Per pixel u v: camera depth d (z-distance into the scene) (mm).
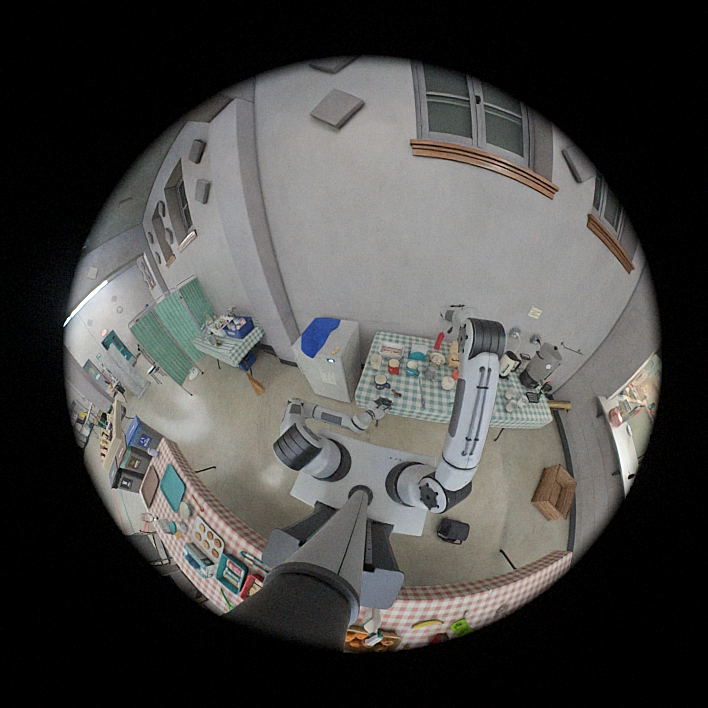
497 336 237
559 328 806
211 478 950
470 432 238
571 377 1012
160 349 1175
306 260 1220
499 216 548
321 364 1309
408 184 619
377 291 1293
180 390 1795
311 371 1451
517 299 886
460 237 775
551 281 624
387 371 1171
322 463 397
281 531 143
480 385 241
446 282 1051
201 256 1325
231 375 2096
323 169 613
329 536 68
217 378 2045
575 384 915
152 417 1234
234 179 496
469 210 615
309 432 407
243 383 1985
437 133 333
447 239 820
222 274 1522
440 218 731
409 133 326
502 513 658
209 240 1127
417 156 449
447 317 495
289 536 138
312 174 646
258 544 340
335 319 1531
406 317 1399
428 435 1442
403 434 1479
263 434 1463
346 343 1268
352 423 669
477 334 251
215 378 2043
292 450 342
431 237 849
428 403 959
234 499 864
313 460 387
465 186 505
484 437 239
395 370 1113
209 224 956
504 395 905
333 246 1082
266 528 729
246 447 1322
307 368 1432
